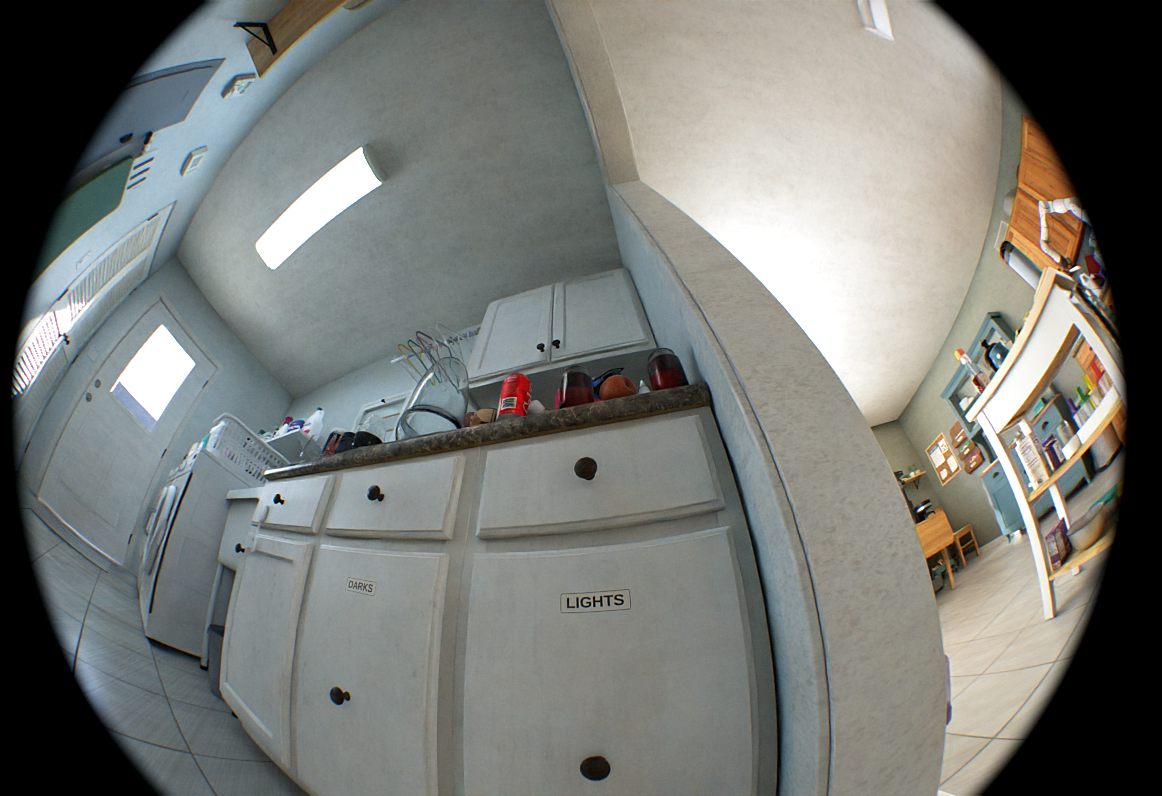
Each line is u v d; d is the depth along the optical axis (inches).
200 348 57.43
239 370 75.83
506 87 36.65
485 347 50.97
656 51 29.47
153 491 34.87
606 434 18.46
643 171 51.76
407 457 23.14
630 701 9.54
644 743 8.09
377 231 58.67
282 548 19.96
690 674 9.63
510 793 7.17
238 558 24.86
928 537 52.61
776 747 6.40
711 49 26.79
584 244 66.24
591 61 25.41
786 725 6.63
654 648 10.81
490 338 52.59
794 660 6.71
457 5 19.06
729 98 35.35
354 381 89.18
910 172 31.53
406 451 22.59
